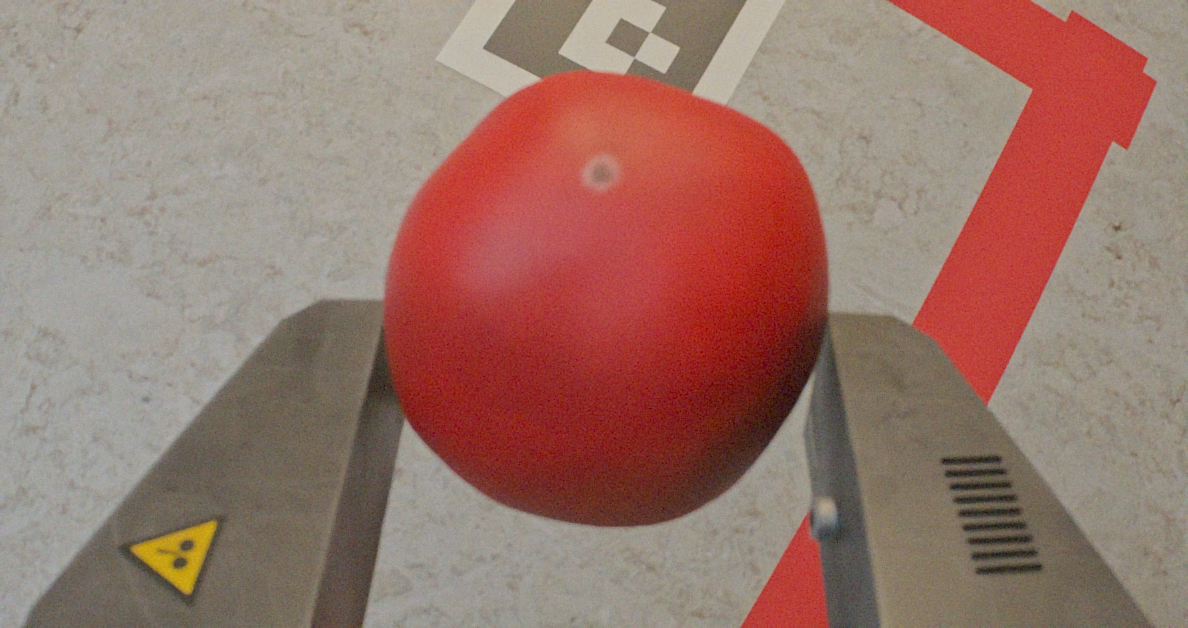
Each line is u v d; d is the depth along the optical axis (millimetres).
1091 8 430
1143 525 373
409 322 141
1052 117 415
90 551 130
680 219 133
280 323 161
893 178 405
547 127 139
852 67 417
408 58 411
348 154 400
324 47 411
